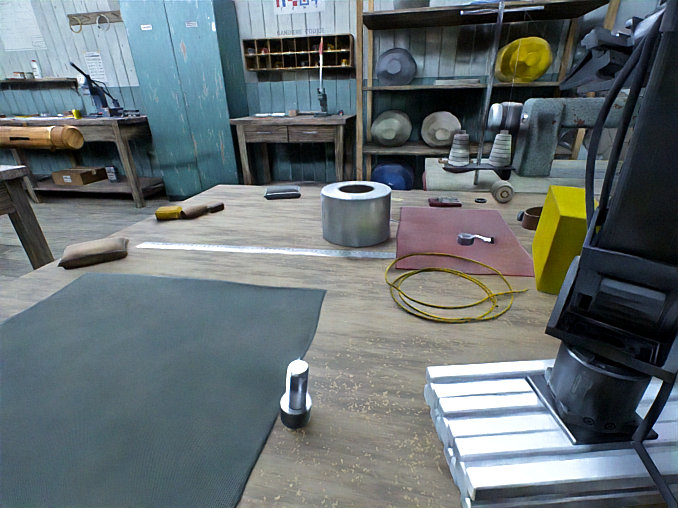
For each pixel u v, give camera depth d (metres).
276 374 0.391
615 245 0.234
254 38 3.176
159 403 0.361
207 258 0.684
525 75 2.571
